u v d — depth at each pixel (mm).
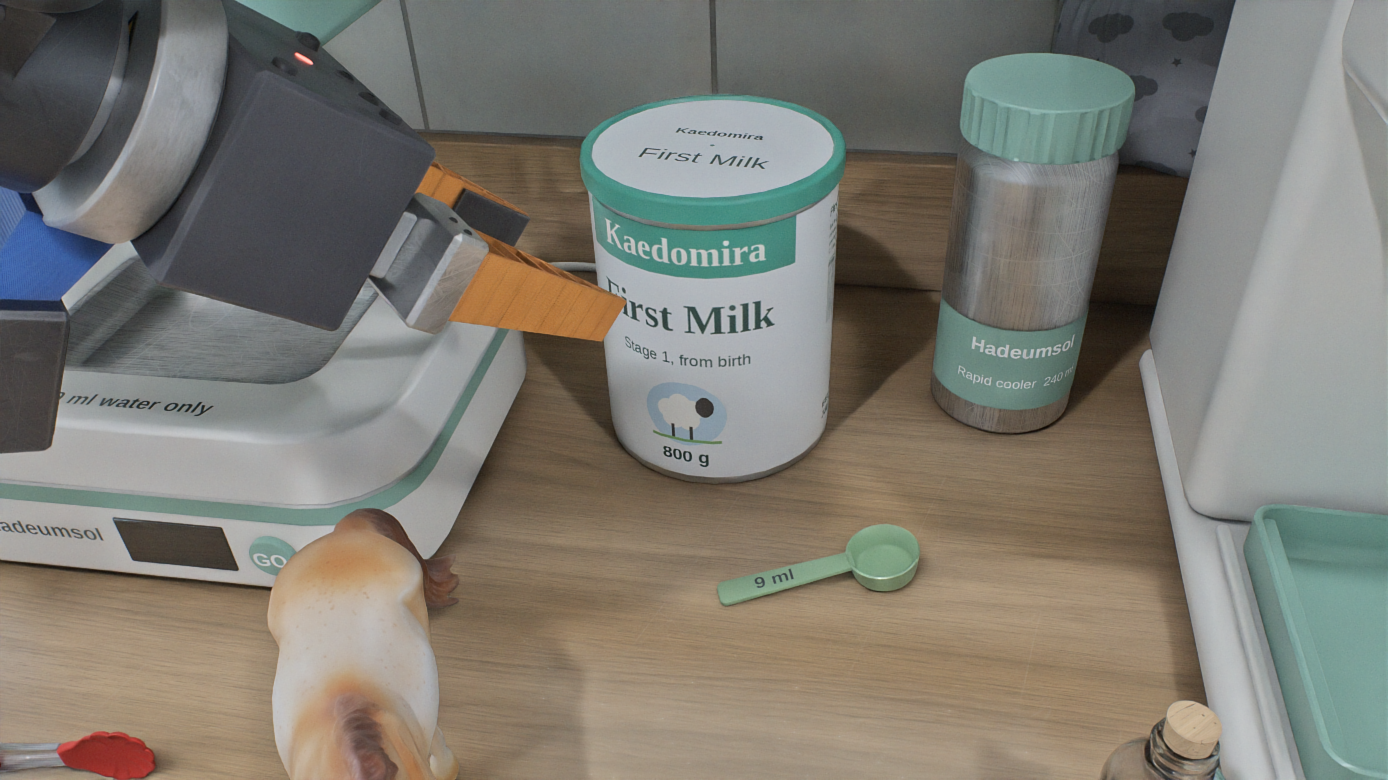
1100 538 520
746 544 525
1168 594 489
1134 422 591
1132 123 570
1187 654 462
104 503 484
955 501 545
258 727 449
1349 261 401
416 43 693
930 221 680
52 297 264
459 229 279
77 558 513
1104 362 637
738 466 554
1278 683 419
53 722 455
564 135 711
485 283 298
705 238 475
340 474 459
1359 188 385
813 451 581
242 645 485
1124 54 548
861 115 663
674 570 513
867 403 613
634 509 549
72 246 262
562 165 707
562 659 472
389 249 285
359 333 526
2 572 529
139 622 499
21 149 230
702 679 460
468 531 540
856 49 640
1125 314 678
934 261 696
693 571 512
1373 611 442
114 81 241
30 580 524
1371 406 434
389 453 468
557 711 450
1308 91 381
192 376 502
